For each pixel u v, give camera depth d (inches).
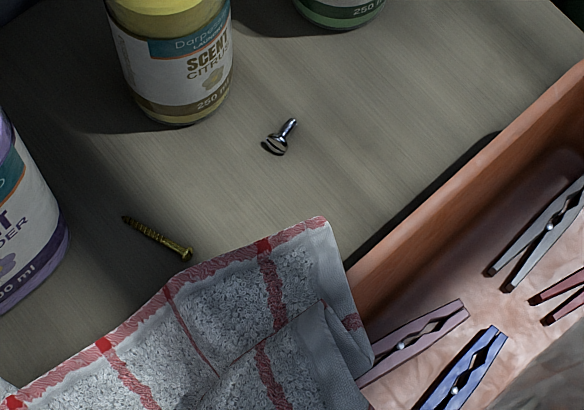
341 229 17.25
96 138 17.79
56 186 17.42
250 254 14.53
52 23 18.71
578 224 17.24
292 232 14.46
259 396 12.80
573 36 18.92
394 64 18.54
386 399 15.98
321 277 13.66
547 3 19.20
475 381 15.75
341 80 18.37
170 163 17.64
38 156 17.63
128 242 17.06
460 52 18.69
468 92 18.36
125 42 15.19
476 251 17.00
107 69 18.34
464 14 19.02
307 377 12.40
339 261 13.72
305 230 14.39
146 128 17.89
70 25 18.70
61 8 18.84
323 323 12.55
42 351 16.28
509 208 17.32
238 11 18.89
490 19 19.00
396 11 19.00
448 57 18.64
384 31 18.81
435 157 17.83
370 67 18.50
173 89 16.30
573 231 17.19
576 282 16.44
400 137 17.96
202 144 17.80
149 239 17.09
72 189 17.40
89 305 16.61
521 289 16.76
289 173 17.63
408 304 16.61
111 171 17.55
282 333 12.94
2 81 18.20
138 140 17.80
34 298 16.62
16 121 17.89
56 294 16.66
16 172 13.10
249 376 13.02
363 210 17.40
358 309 15.20
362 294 14.56
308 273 13.82
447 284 16.76
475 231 17.10
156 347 15.91
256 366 13.00
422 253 15.75
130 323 16.08
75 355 15.77
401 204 17.46
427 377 16.14
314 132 17.95
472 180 14.50
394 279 15.60
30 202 14.07
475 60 18.63
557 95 15.06
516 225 17.20
